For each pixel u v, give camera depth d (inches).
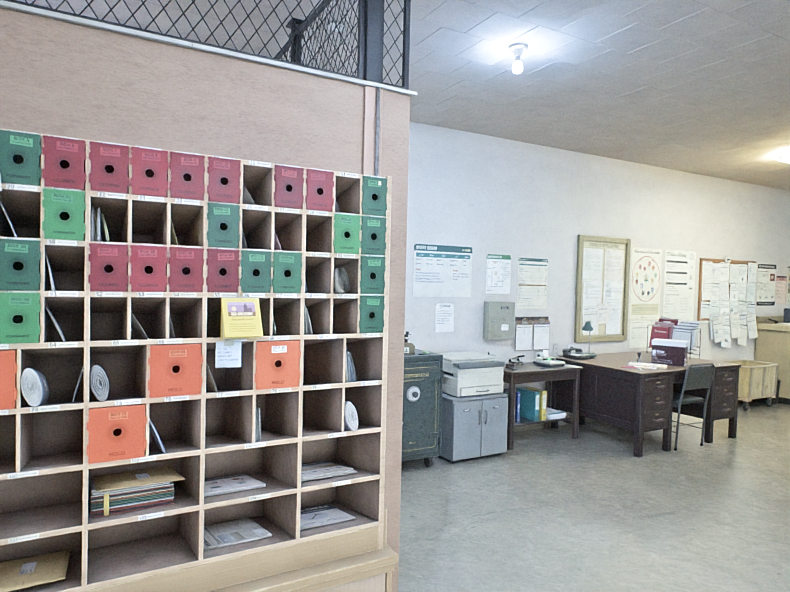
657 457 200.17
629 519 146.62
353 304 72.84
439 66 148.32
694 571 120.89
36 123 67.29
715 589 113.99
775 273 320.52
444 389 195.49
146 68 72.86
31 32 66.73
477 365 191.29
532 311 231.92
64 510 65.10
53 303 59.79
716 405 221.17
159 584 61.24
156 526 74.60
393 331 92.37
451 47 136.10
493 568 119.76
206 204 62.06
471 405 188.72
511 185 223.83
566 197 238.80
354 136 87.58
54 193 54.91
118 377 71.66
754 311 309.85
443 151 207.38
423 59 143.90
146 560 64.50
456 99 174.75
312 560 69.92
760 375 281.53
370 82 87.70
